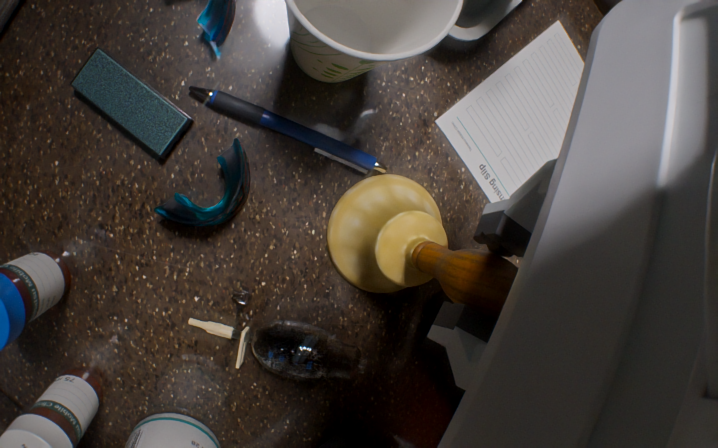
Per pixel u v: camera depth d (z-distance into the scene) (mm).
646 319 59
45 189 222
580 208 87
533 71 282
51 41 209
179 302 252
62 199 226
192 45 232
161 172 239
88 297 238
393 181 262
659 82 79
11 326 157
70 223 229
